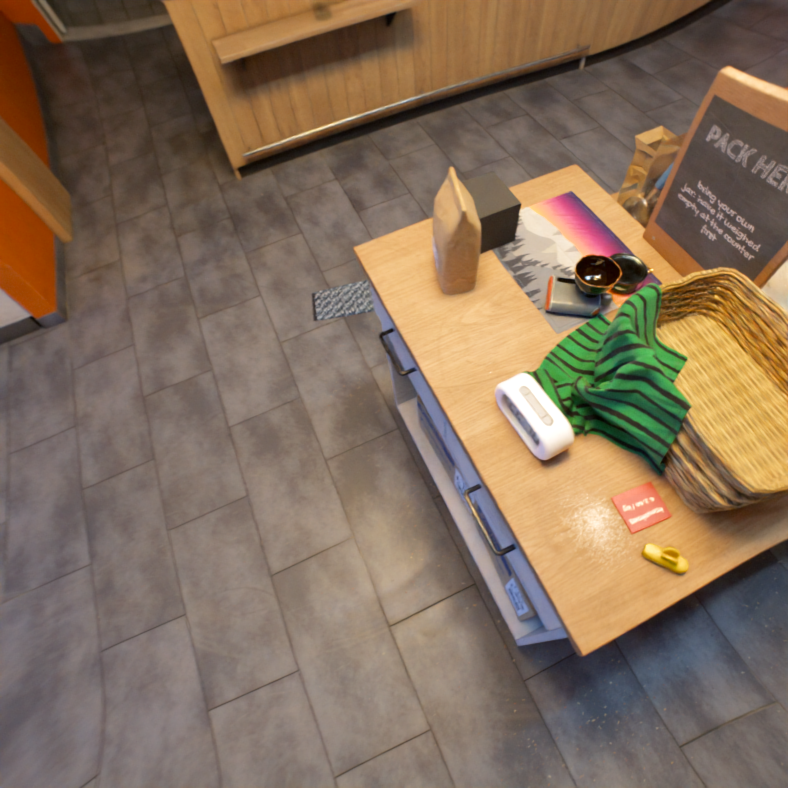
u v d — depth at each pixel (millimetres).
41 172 2445
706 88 2707
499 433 823
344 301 2105
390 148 2637
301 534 1615
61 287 2262
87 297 2265
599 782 1223
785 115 678
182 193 2599
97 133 3019
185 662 1443
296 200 2482
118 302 2227
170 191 2620
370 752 1292
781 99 678
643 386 689
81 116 3138
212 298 2187
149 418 1894
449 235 851
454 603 1471
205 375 1975
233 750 1318
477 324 943
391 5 2025
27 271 2011
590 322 921
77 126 3080
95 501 1734
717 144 767
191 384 1958
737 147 740
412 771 1263
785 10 2916
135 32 3691
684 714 1278
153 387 1967
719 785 1221
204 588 1552
